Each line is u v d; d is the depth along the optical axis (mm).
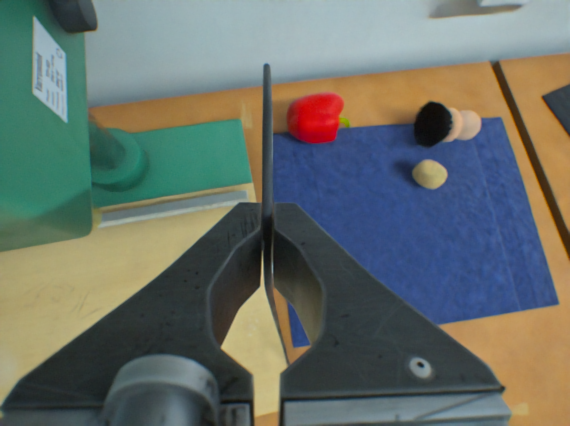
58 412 50
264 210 114
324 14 444
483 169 543
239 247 95
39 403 50
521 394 460
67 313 373
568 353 482
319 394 55
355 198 507
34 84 174
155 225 409
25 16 176
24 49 171
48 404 50
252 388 55
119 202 420
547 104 594
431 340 66
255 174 506
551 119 589
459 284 488
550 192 555
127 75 479
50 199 172
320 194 503
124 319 67
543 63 621
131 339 62
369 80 571
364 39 509
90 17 209
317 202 499
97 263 391
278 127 530
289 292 107
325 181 509
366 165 523
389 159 530
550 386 467
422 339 66
